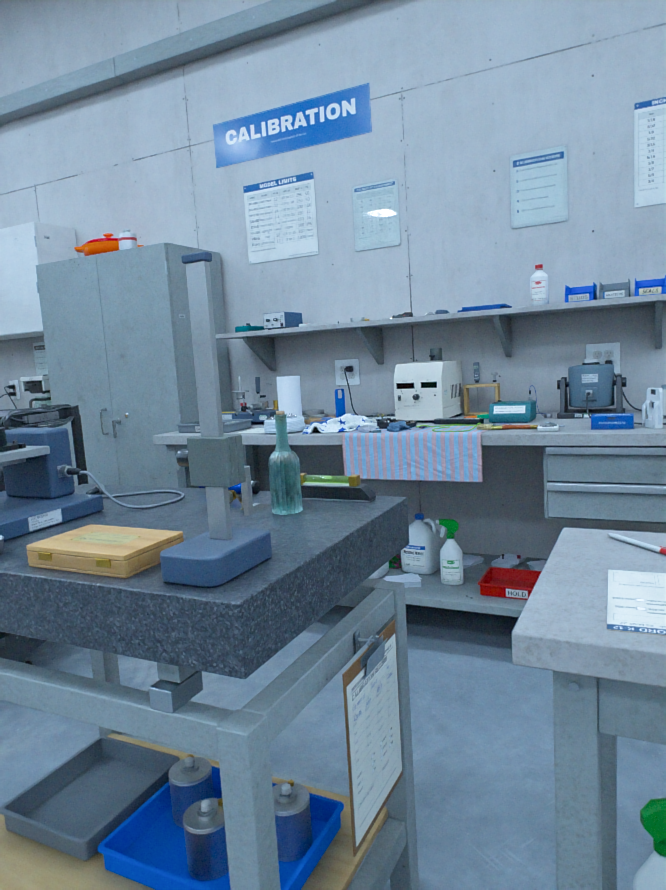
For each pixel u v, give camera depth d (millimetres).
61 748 2096
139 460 3389
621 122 2605
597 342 2761
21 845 1350
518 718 2103
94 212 3891
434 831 1629
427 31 2888
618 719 759
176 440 2875
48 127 3956
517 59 2741
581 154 2685
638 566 949
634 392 2725
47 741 2141
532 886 1444
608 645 711
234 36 3209
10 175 4157
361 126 3082
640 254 2642
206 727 865
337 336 3297
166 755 1548
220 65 3372
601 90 2620
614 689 756
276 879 895
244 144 3374
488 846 1568
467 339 3005
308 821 1272
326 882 1205
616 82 2593
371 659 1102
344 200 3176
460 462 2304
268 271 3421
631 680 705
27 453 1273
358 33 3027
